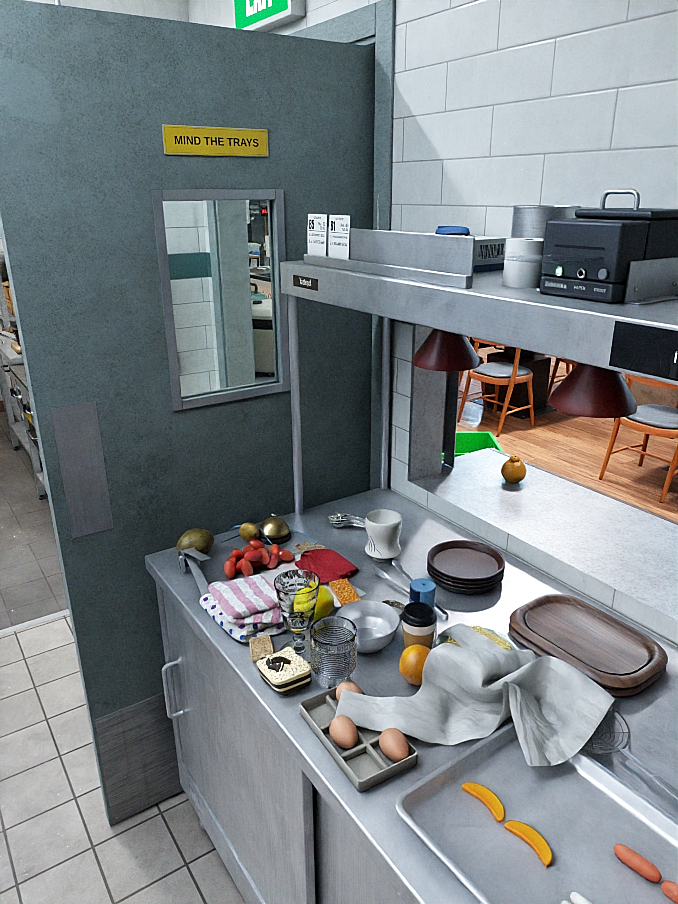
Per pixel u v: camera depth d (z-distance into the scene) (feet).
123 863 6.121
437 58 4.990
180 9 8.071
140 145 4.777
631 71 3.809
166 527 5.810
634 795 3.153
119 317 5.054
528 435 16.746
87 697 5.877
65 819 6.553
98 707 5.971
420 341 5.916
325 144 5.567
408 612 4.079
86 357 5.008
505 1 4.402
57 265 4.710
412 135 5.376
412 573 5.158
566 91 4.171
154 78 4.697
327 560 5.226
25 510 12.933
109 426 5.262
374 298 4.398
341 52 5.405
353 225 5.948
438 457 6.485
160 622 6.066
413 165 5.438
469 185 4.988
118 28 4.484
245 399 5.867
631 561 4.990
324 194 5.699
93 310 4.935
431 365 4.543
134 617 5.901
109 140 4.656
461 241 3.787
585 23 3.977
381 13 5.330
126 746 6.261
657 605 4.456
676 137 3.679
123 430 5.335
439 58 4.974
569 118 4.193
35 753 7.327
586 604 4.555
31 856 6.190
